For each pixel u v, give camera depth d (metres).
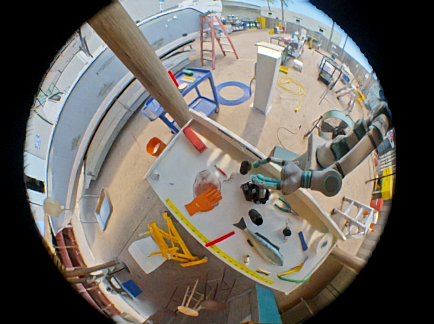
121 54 0.194
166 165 0.692
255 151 0.469
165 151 0.699
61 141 0.607
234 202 0.533
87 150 1.579
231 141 0.586
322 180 0.178
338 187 0.131
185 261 1.122
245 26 3.621
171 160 0.692
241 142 0.498
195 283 0.968
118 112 1.906
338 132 0.669
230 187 0.560
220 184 0.576
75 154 1.085
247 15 2.687
